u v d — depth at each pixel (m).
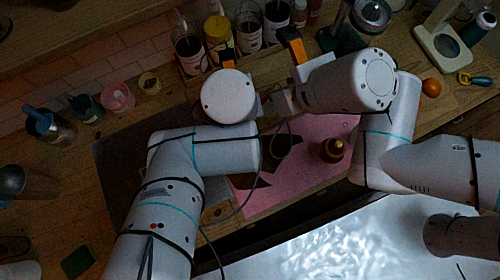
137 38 0.794
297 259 0.912
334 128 0.884
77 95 0.886
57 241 0.778
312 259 0.912
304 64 0.528
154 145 0.500
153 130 0.868
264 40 0.918
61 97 0.856
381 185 0.442
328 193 1.708
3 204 0.791
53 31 0.447
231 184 0.832
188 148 0.502
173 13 0.671
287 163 0.850
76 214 0.804
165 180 0.403
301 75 0.527
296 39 0.571
